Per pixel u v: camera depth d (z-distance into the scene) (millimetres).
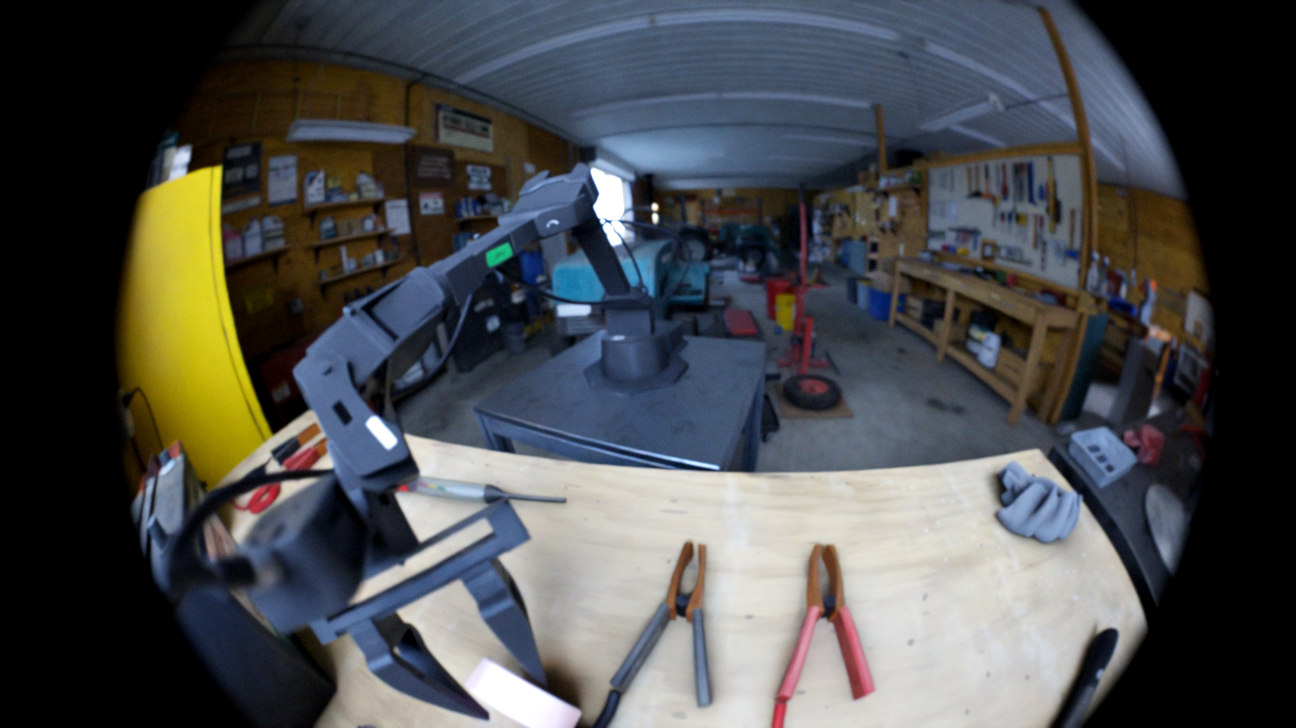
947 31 1187
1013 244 1687
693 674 167
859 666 134
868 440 1694
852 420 1899
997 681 76
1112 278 1372
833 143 6331
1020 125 2120
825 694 134
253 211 923
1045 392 1411
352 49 1035
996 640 110
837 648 166
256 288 1110
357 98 1356
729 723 129
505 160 4090
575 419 524
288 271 1391
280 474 77
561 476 379
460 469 387
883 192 3984
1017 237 1615
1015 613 119
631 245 1876
